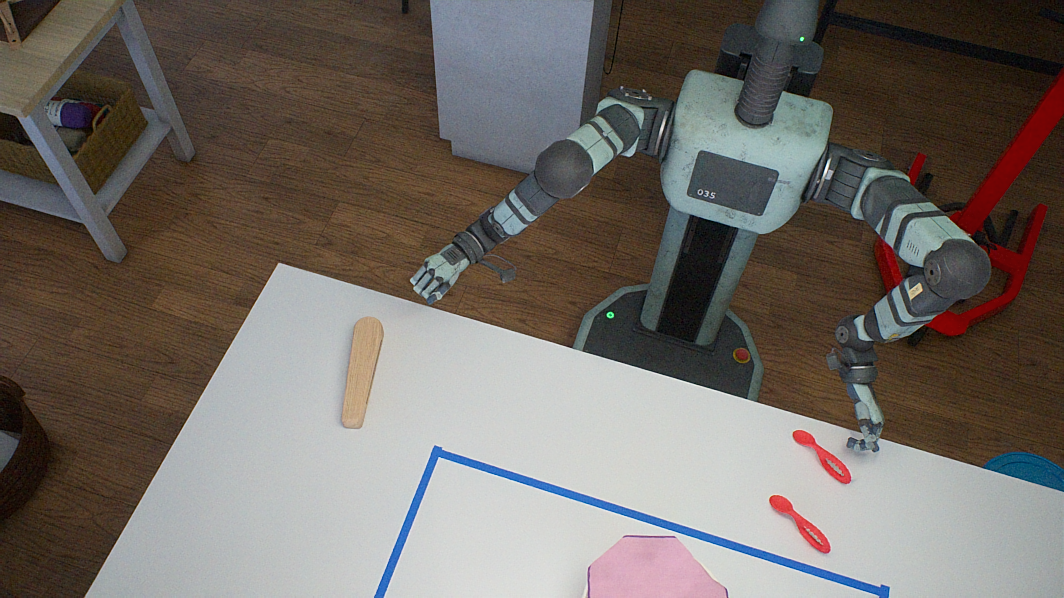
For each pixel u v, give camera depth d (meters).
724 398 1.686
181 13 3.445
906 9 3.572
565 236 2.898
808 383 2.624
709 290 2.170
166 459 1.590
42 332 2.651
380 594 1.471
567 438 1.633
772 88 1.444
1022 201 3.033
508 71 2.673
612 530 1.541
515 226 1.528
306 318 1.759
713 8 3.541
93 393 2.546
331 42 3.375
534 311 2.737
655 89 3.281
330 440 1.619
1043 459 2.188
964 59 3.419
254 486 1.567
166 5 3.468
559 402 1.673
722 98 1.555
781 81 1.437
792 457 1.624
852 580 1.503
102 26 2.342
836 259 2.876
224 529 1.523
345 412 1.610
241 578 1.479
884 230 1.426
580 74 2.597
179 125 2.910
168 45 3.344
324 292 1.794
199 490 1.560
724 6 3.550
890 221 1.410
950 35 3.493
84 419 2.501
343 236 2.875
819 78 3.337
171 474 1.575
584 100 2.726
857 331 1.549
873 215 1.457
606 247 2.878
